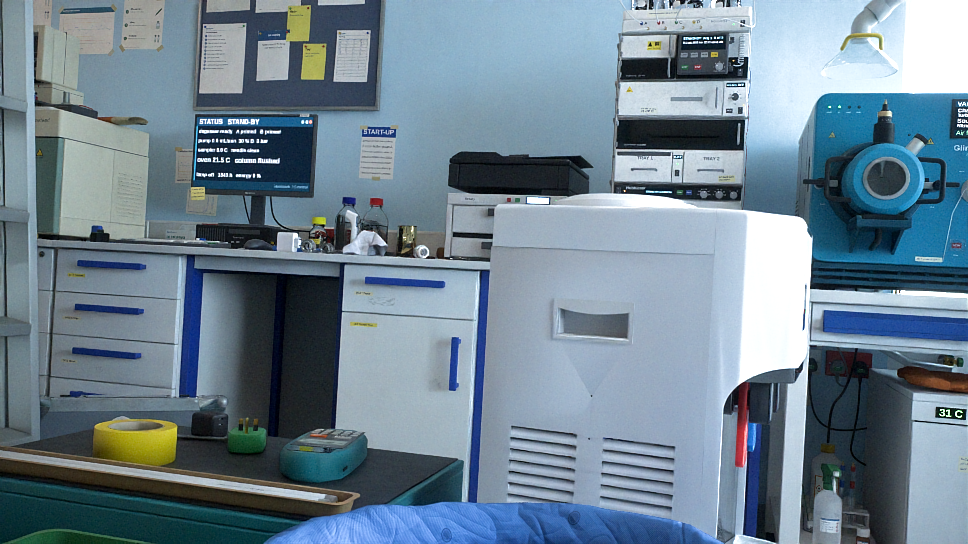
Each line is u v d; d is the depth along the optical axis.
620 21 3.235
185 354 2.931
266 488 1.043
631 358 1.017
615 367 1.024
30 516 1.083
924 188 2.173
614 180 2.559
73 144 3.173
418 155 3.447
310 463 1.154
